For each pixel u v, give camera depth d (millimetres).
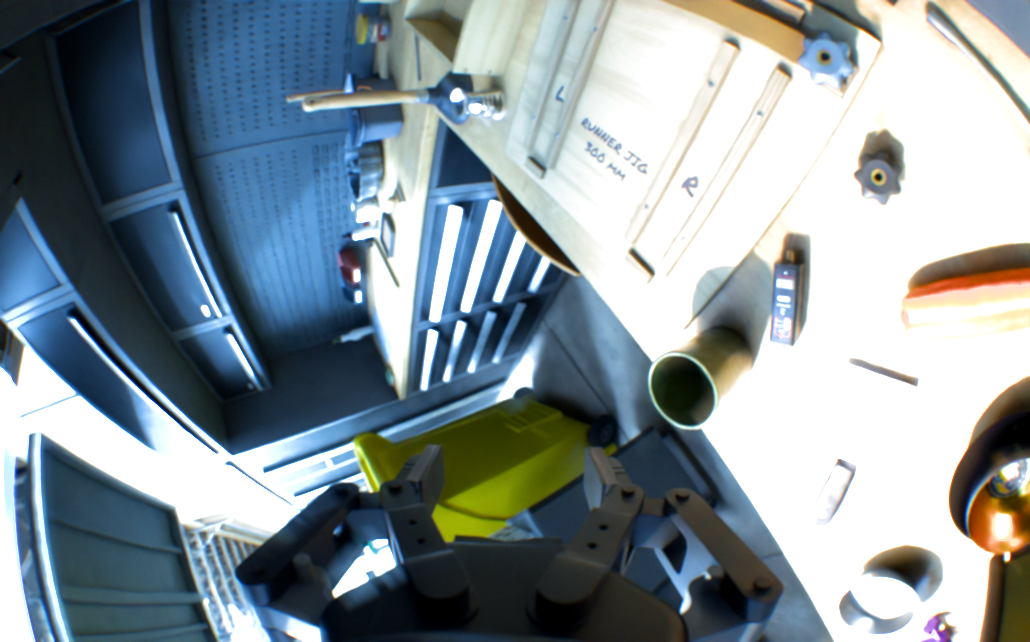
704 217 322
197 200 992
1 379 409
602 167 422
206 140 902
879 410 217
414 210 1042
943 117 118
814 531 287
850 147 200
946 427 159
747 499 1305
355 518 109
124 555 795
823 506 268
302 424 1769
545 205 559
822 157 225
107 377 744
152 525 1134
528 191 584
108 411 820
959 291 132
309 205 1367
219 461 1490
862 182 189
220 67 756
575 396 2224
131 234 786
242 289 1462
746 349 333
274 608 61
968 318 126
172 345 1181
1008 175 80
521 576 77
